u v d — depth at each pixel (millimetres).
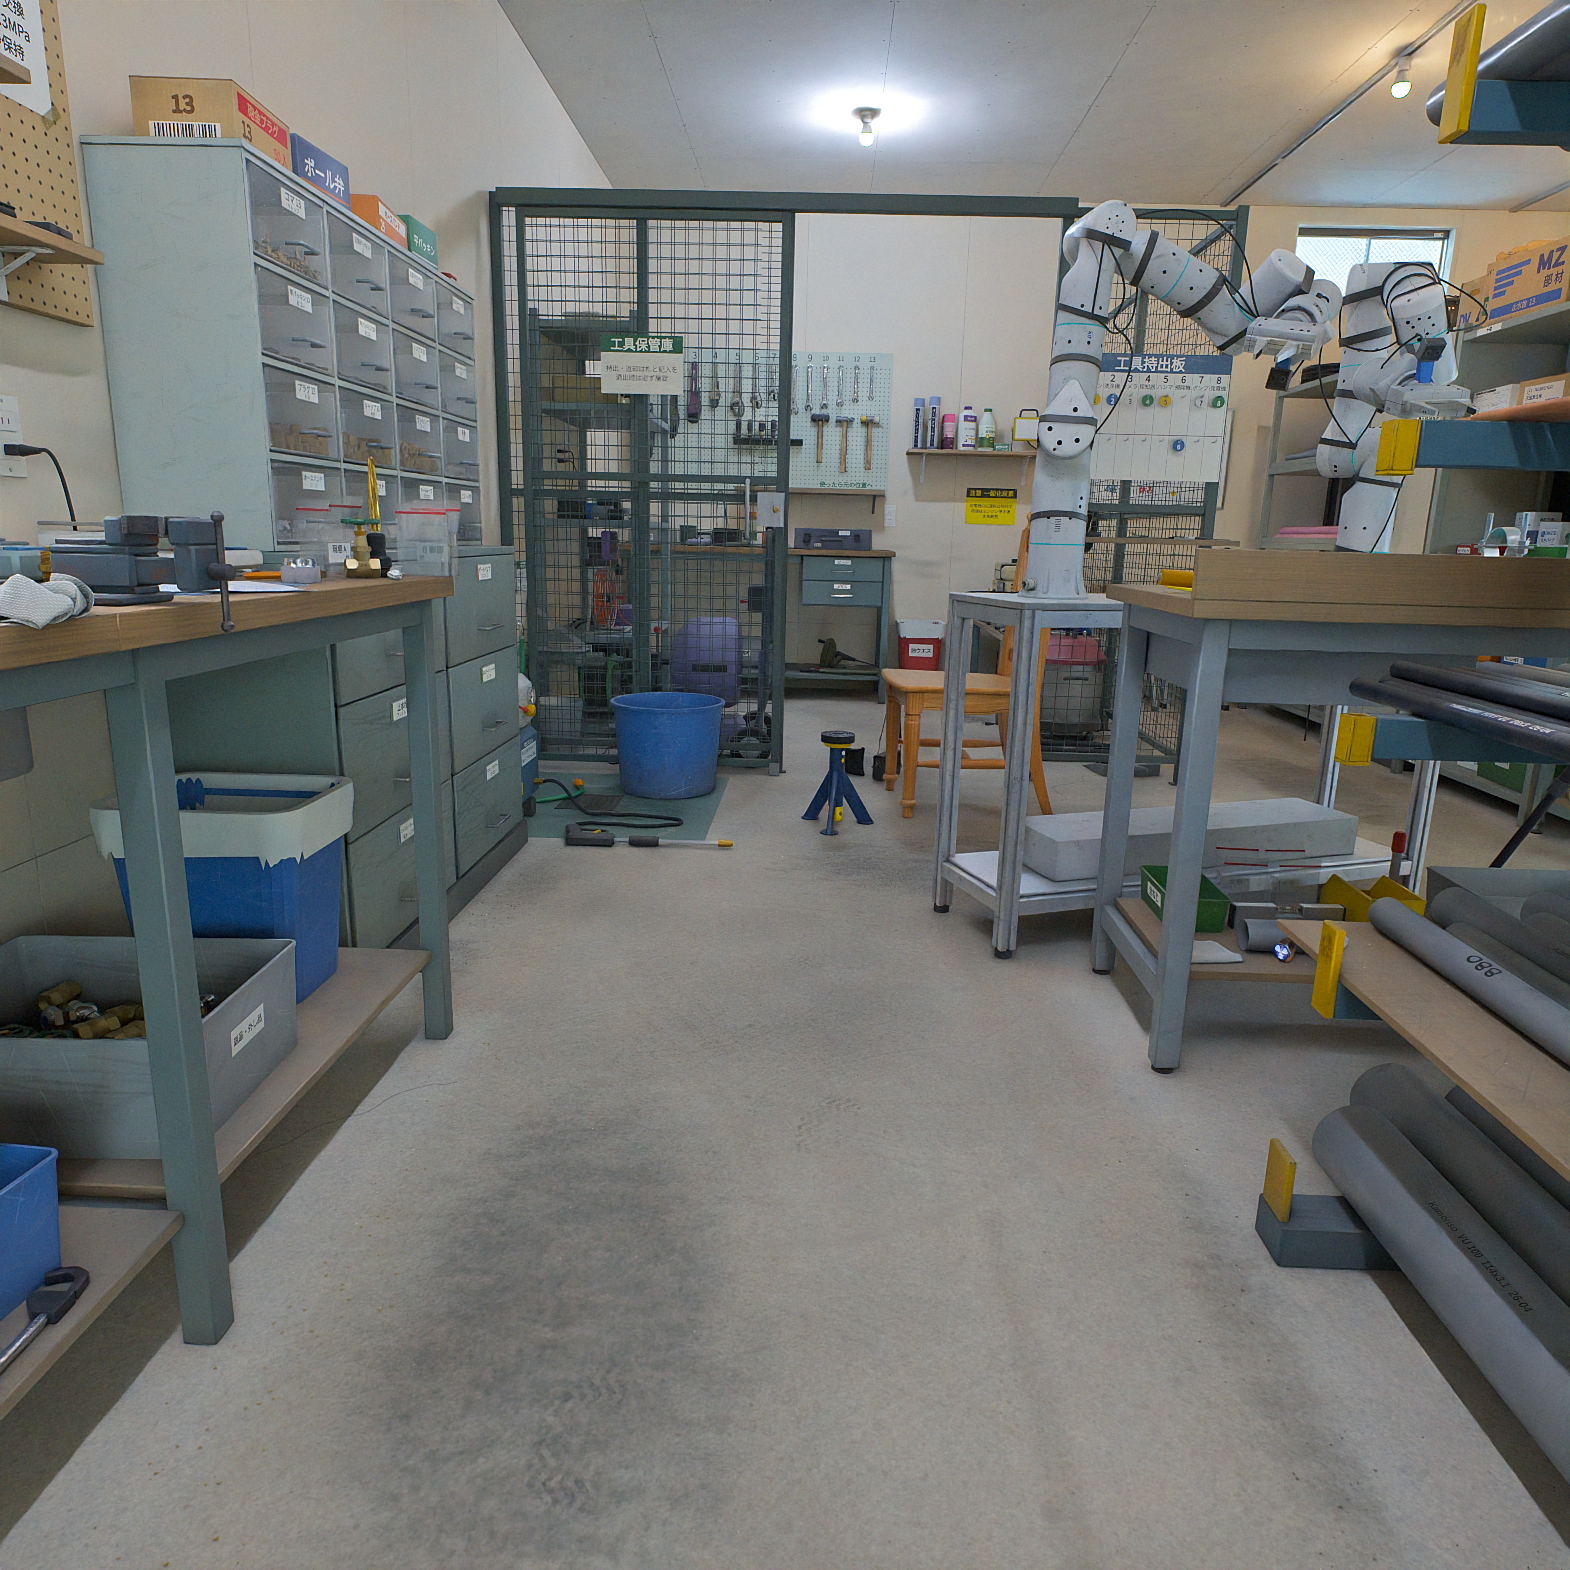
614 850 3186
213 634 1136
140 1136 1286
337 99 2650
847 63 4291
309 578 1510
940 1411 1175
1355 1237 1410
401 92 3034
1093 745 4926
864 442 6278
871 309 6133
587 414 4593
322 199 2024
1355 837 2801
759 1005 2169
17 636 859
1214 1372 1240
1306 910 2139
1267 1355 1268
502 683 2962
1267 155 5183
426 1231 1451
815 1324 1299
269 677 1938
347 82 2701
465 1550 1001
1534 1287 1139
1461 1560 1017
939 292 6102
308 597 1342
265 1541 1005
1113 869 2307
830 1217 1503
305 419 2114
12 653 855
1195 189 5709
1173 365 3863
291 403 2108
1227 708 6157
